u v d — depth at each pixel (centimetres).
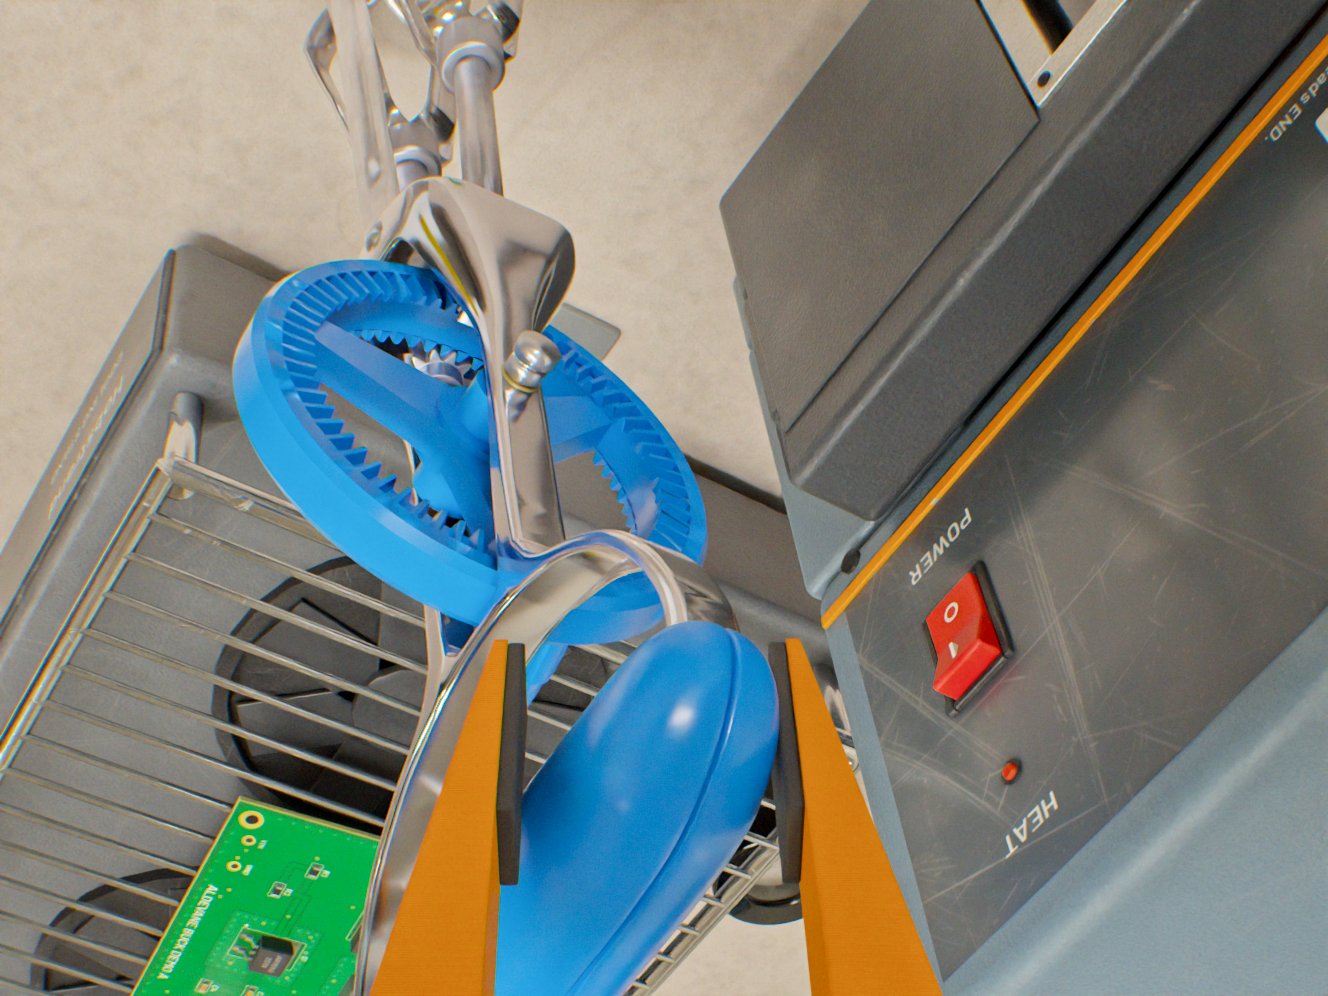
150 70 47.6
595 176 51.5
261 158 49.6
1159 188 37.6
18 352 52.1
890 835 38.4
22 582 50.7
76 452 50.5
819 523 44.4
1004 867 35.3
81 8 46.2
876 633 41.1
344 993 56.2
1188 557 34.1
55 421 53.7
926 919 36.6
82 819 55.7
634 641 54.5
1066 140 36.8
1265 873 33.4
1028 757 35.8
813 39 49.8
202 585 46.9
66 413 53.6
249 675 53.2
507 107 49.8
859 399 39.9
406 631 52.8
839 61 45.7
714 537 55.3
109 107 48.0
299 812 56.2
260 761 55.3
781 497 59.2
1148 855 32.8
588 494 53.0
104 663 52.3
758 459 58.2
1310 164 34.8
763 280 44.7
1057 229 37.8
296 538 50.6
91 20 46.5
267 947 54.4
